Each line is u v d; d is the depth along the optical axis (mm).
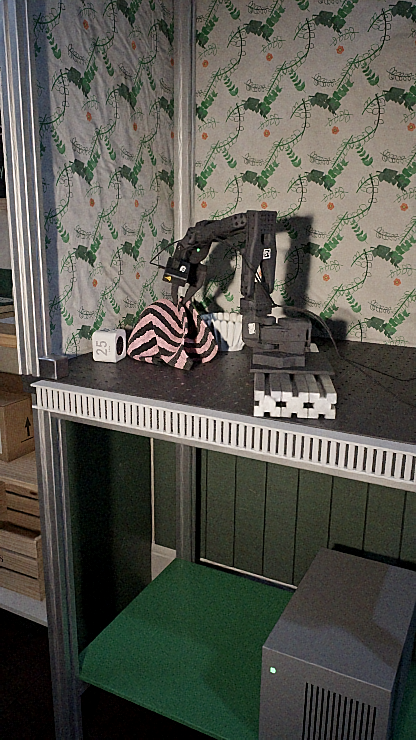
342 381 1074
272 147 1392
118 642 1392
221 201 1480
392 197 1299
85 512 1593
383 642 1096
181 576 1646
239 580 1632
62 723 1303
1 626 1781
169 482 1858
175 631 1431
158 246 1457
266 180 1416
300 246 1416
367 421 872
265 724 1121
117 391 999
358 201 1333
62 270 1155
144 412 951
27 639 1729
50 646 1248
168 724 1450
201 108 1448
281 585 1754
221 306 1545
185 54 1394
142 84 1311
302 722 1081
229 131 1430
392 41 1230
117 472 1706
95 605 1693
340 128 1315
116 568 1767
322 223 1380
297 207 1398
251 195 1441
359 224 1343
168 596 1561
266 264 1012
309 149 1355
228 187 1463
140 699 1231
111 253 1290
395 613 1175
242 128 1414
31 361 1073
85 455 1560
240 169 1439
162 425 938
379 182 1304
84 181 1180
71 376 1083
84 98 1148
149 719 1463
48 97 1062
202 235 1074
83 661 1332
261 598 1557
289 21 1311
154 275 1457
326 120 1324
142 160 1349
